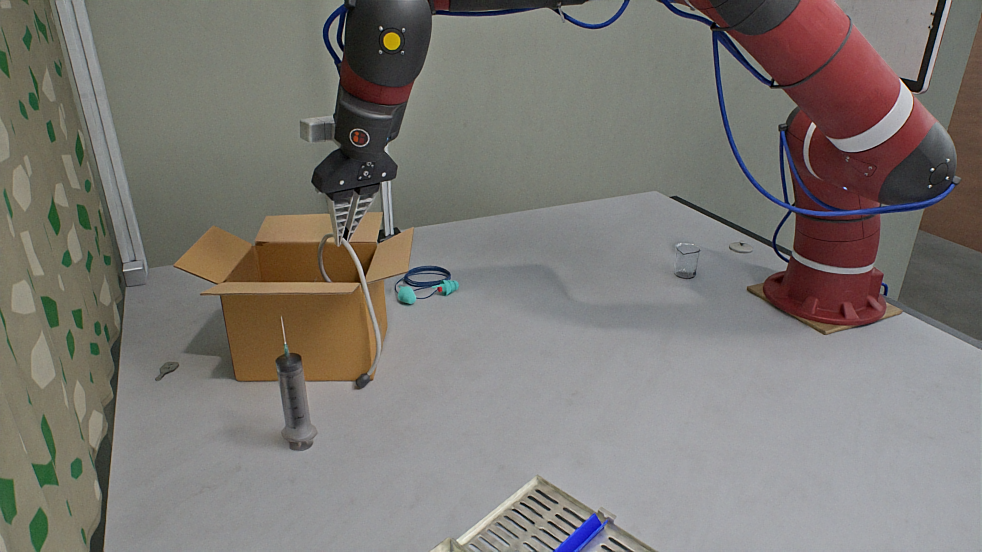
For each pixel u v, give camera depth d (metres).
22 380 0.608
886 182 0.929
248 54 1.571
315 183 0.850
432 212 1.922
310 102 1.669
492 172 1.949
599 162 2.084
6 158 0.722
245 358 1.024
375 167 0.881
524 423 0.954
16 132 0.793
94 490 0.787
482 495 0.829
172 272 1.392
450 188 1.915
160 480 0.850
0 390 0.534
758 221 2.467
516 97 1.886
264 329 1.003
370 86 0.769
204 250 1.026
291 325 1.001
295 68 1.624
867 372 1.072
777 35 0.790
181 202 1.640
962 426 0.952
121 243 1.331
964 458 0.892
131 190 1.585
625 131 2.077
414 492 0.833
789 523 0.790
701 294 1.312
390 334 1.172
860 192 0.998
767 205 2.453
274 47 1.587
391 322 1.210
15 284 0.645
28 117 0.830
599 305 1.270
